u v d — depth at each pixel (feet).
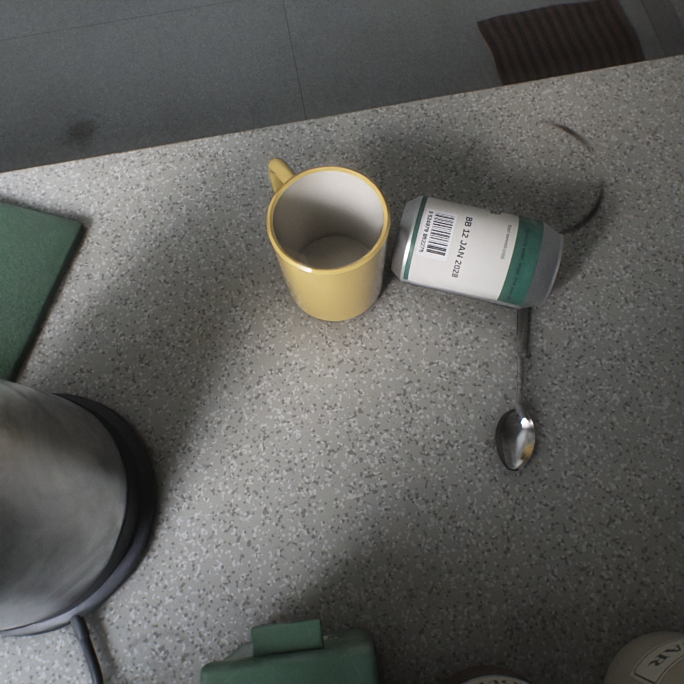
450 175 1.677
